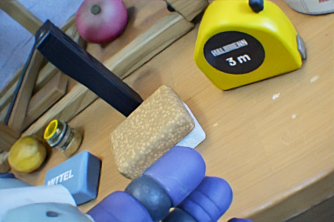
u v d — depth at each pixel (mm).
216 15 204
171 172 90
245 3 202
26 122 487
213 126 241
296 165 179
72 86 467
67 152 350
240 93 241
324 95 191
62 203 57
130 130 245
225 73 233
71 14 678
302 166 176
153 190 86
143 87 334
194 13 318
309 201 184
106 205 82
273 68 219
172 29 330
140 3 476
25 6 644
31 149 369
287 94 212
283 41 197
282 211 187
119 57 356
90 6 414
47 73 518
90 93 378
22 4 639
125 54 350
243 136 218
